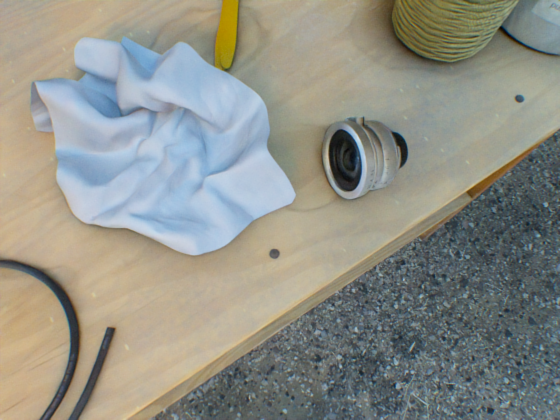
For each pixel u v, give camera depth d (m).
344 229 0.317
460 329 1.127
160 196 0.297
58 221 0.315
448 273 1.181
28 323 0.288
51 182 0.327
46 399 0.272
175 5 0.394
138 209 0.290
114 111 0.341
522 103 0.360
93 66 0.328
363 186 0.284
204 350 0.284
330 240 0.313
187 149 0.313
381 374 1.083
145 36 0.380
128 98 0.304
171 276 0.302
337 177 0.317
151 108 0.311
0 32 0.379
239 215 0.301
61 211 0.318
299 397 1.060
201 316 0.292
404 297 1.155
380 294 1.157
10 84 0.359
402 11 0.354
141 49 0.342
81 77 0.363
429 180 0.333
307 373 1.081
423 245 1.210
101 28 0.383
